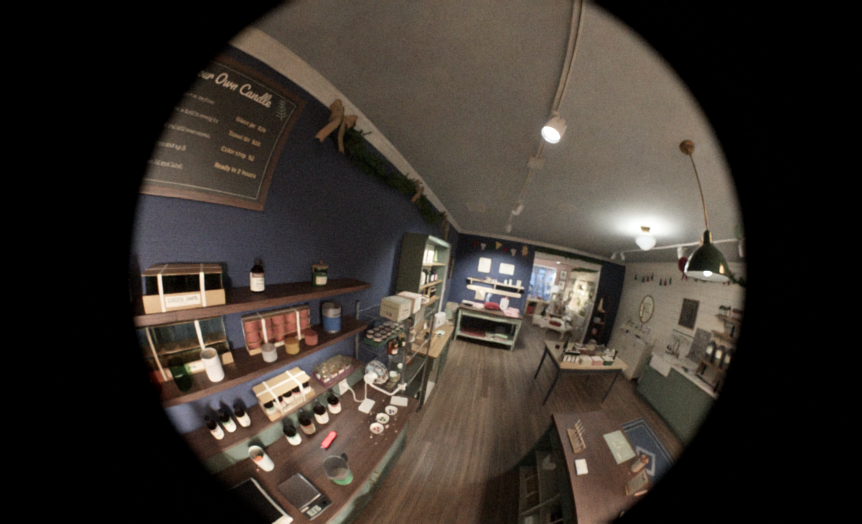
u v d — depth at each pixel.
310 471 0.254
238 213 0.353
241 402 0.285
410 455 1.026
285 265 0.626
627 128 0.313
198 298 0.159
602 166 0.697
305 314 0.689
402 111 0.729
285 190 0.541
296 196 0.608
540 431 1.294
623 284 3.187
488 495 0.559
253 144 0.300
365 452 0.494
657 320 1.627
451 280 4.637
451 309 4.271
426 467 0.903
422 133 0.942
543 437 0.772
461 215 3.049
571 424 0.650
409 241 1.721
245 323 0.384
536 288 6.936
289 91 0.301
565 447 0.475
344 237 0.991
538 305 6.834
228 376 0.215
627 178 0.640
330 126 0.530
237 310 0.293
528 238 3.842
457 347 3.618
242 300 0.326
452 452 1.113
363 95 0.574
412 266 1.716
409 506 0.443
